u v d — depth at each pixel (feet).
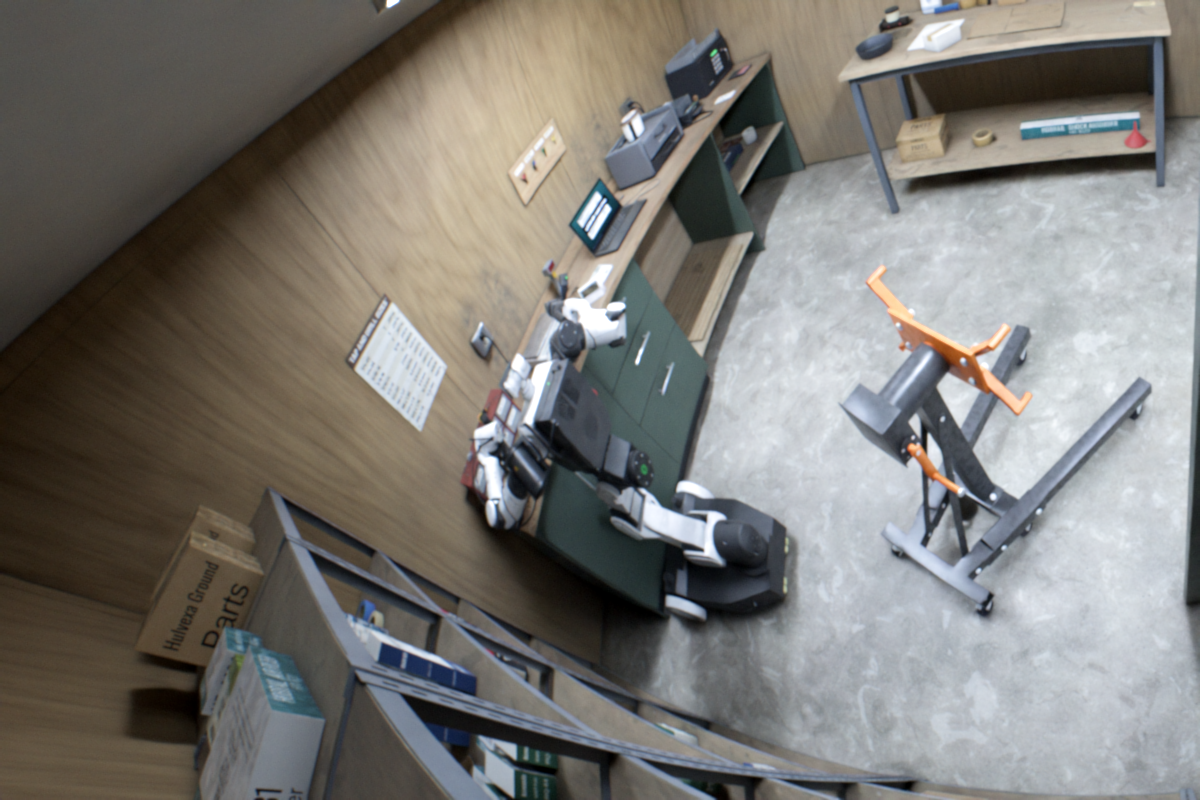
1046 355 8.187
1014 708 5.235
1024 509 6.284
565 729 0.853
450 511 2.019
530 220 4.196
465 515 2.285
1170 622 5.965
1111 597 6.138
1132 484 7.026
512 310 3.847
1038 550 6.462
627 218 5.785
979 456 7.200
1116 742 5.052
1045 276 9.098
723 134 9.917
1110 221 9.862
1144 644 5.797
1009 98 10.999
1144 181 10.519
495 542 2.742
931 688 5.276
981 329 8.456
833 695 5.001
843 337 8.330
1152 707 5.330
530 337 4.095
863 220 10.019
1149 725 5.194
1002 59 10.316
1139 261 9.293
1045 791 4.611
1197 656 5.713
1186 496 6.935
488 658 0.921
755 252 9.589
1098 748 4.997
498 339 3.505
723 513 5.772
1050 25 8.169
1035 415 7.596
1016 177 10.643
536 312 4.394
